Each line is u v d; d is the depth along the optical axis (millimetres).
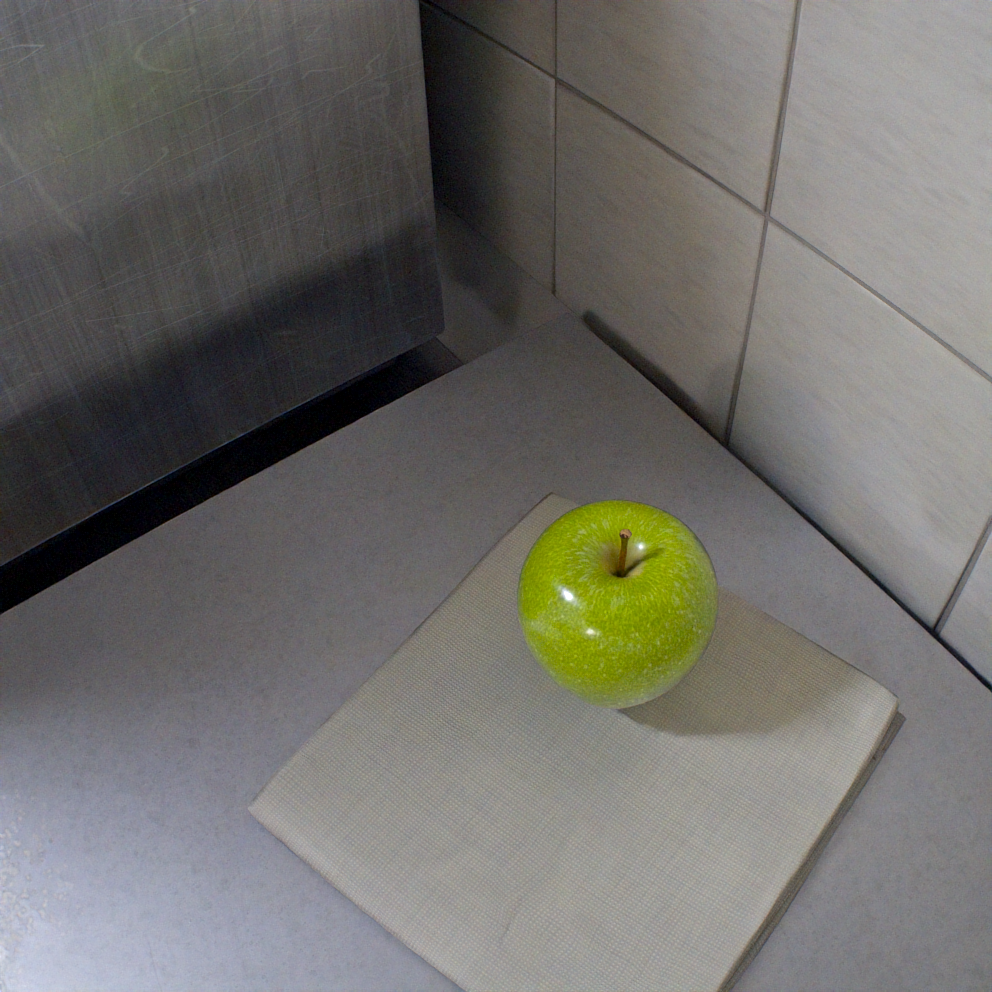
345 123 525
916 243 398
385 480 550
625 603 392
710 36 434
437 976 394
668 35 456
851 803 432
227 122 483
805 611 493
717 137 465
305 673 480
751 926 394
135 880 419
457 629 485
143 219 490
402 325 647
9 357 490
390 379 695
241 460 655
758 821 423
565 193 594
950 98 348
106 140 450
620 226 565
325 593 508
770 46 409
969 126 348
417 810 430
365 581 511
